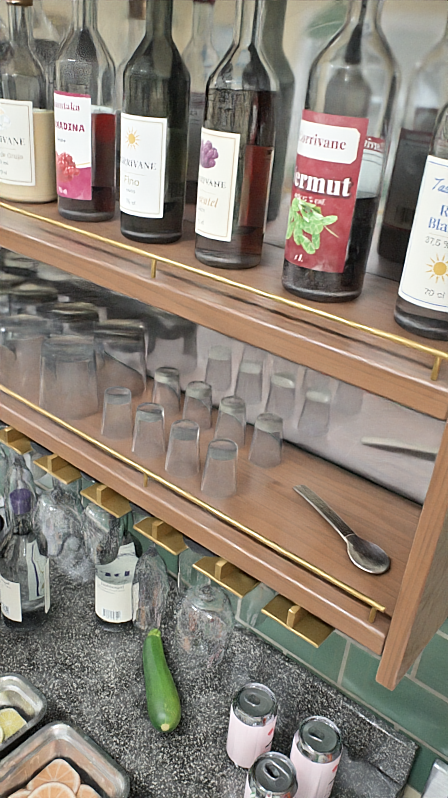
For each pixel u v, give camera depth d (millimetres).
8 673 1032
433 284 582
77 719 1045
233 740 982
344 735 1038
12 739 937
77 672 1121
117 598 1157
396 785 994
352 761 1022
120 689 1099
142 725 1046
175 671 1140
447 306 585
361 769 1012
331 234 633
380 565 720
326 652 1037
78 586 1294
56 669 1123
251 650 1118
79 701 1074
